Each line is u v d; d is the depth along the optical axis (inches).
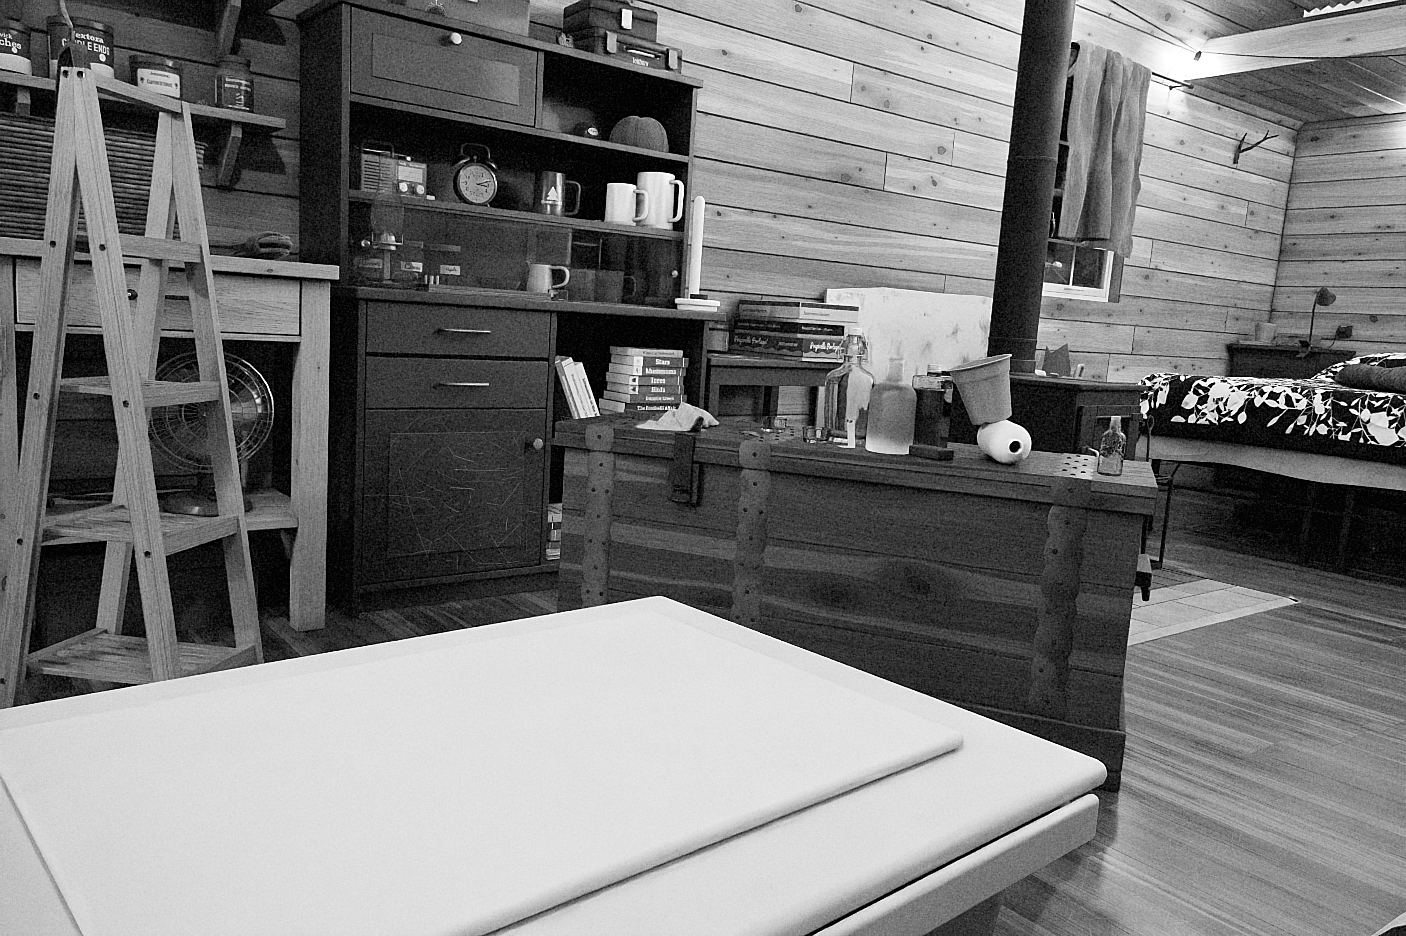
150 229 73.28
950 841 15.11
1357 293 219.07
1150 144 193.74
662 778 15.69
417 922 11.73
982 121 164.25
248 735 16.31
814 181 144.72
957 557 72.02
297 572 90.29
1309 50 178.50
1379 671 100.70
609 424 81.70
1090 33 174.74
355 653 21.11
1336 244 221.84
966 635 72.36
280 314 86.00
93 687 76.15
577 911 12.61
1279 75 188.72
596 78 114.85
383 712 17.52
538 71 104.33
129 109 91.28
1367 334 217.86
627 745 16.80
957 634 72.58
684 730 17.55
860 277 152.93
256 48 99.27
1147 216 196.79
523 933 12.11
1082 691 69.95
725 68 132.60
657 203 116.07
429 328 96.31
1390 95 198.94
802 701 19.25
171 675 67.34
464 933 11.75
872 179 151.43
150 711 17.01
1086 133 174.32
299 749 15.92
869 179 151.06
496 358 101.80
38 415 66.40
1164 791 70.22
